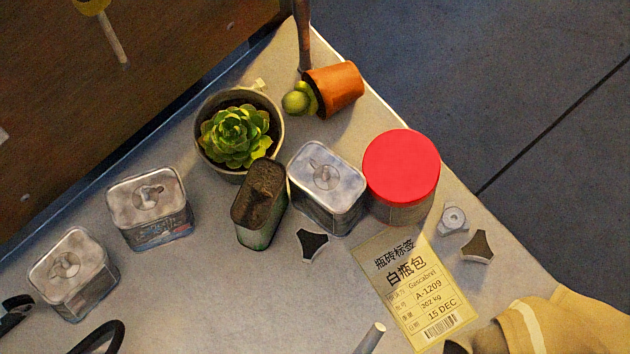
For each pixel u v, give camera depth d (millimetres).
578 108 2456
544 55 2479
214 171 1553
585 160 2430
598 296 2370
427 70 2472
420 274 1521
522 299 1506
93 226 1537
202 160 1556
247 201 1415
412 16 2498
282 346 1504
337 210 1434
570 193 2416
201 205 1543
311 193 1435
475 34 2489
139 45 1285
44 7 1098
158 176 1443
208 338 1506
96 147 1400
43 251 1530
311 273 1524
